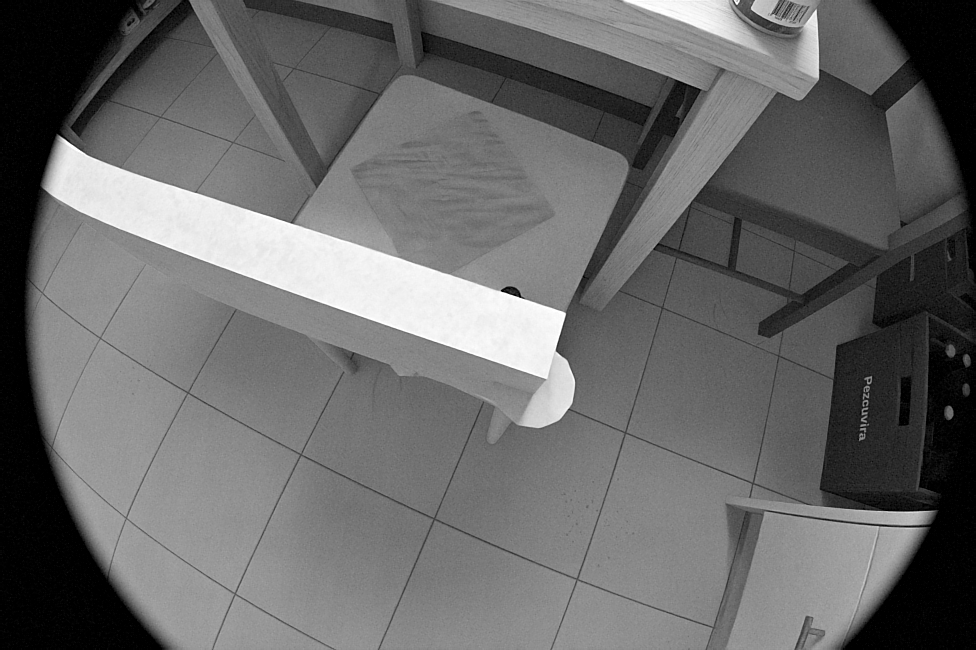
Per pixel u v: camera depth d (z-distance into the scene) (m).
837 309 1.082
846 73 0.850
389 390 0.959
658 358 1.014
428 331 0.103
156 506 0.841
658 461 0.934
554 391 0.128
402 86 0.675
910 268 0.990
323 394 0.948
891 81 0.687
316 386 0.953
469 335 0.104
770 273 1.107
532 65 1.222
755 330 1.049
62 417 0.884
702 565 0.861
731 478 0.926
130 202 0.112
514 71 1.255
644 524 0.887
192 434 0.900
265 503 0.863
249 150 1.162
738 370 1.013
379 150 0.630
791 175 0.656
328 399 0.946
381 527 0.862
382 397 0.953
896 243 0.606
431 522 0.871
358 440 0.919
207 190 1.113
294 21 1.356
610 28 0.423
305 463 0.896
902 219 1.115
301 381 0.955
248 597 0.796
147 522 0.827
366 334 0.126
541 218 0.602
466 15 1.148
